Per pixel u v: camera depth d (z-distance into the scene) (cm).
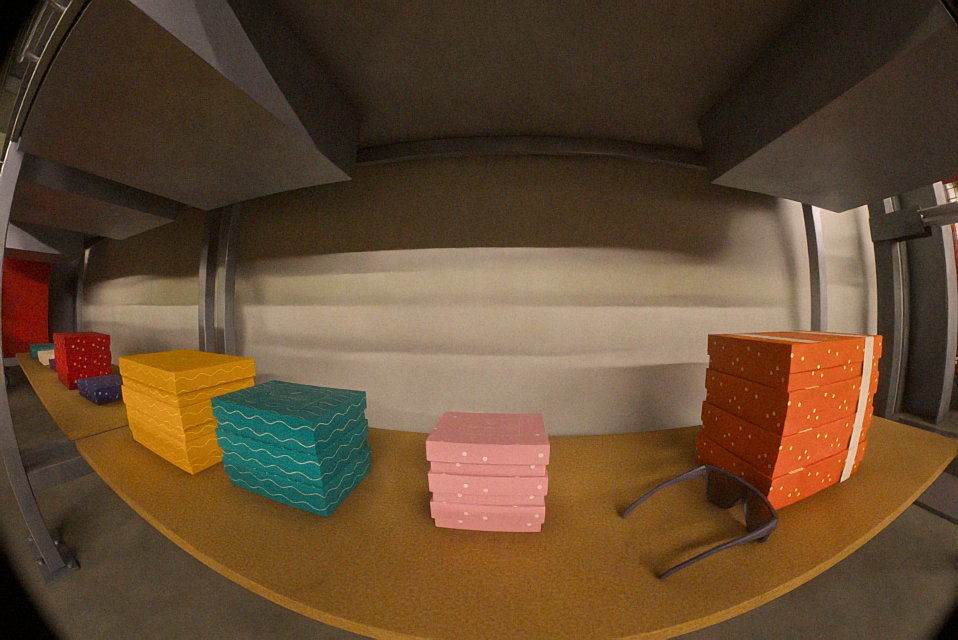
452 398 70.2
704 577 18.0
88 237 71.7
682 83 38.1
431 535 28.6
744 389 32.0
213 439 34.0
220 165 36.4
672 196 67.7
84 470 18.5
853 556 20.2
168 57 12.8
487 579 22.2
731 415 33.9
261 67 23.6
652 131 54.9
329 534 26.0
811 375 24.0
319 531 26.1
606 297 68.5
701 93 39.2
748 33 23.1
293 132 33.1
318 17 25.4
